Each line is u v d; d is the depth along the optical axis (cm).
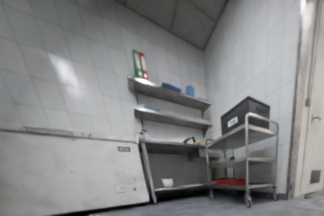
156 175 228.3
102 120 176.5
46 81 145.1
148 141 155.7
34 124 145.9
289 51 123.4
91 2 152.5
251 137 143.4
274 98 144.3
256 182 191.3
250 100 115.4
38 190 115.0
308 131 159.9
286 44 124.3
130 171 151.1
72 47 150.8
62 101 154.0
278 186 162.4
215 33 199.4
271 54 137.5
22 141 105.5
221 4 171.9
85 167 129.2
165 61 204.5
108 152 136.9
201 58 234.4
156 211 137.8
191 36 208.4
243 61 167.9
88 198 134.7
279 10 123.5
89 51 158.6
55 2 138.9
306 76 136.8
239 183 165.6
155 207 159.0
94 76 164.8
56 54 145.5
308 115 153.6
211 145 168.5
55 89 149.5
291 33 119.3
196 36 208.8
